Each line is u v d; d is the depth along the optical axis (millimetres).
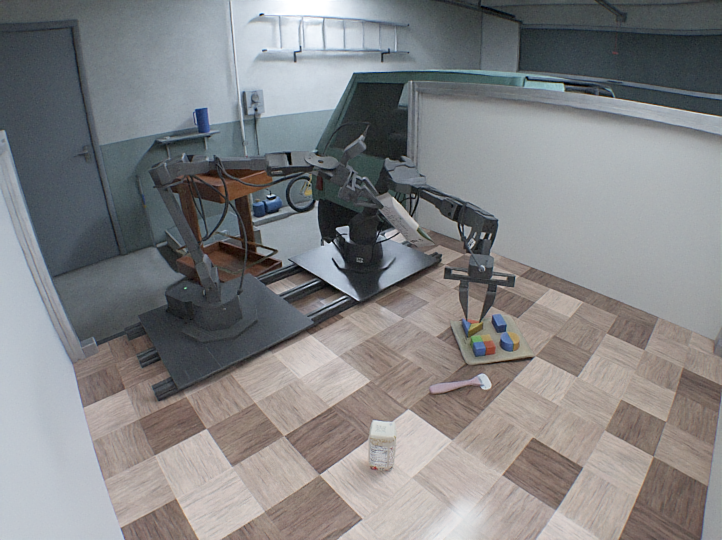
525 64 5295
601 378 826
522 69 5363
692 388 750
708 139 778
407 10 4596
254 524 563
